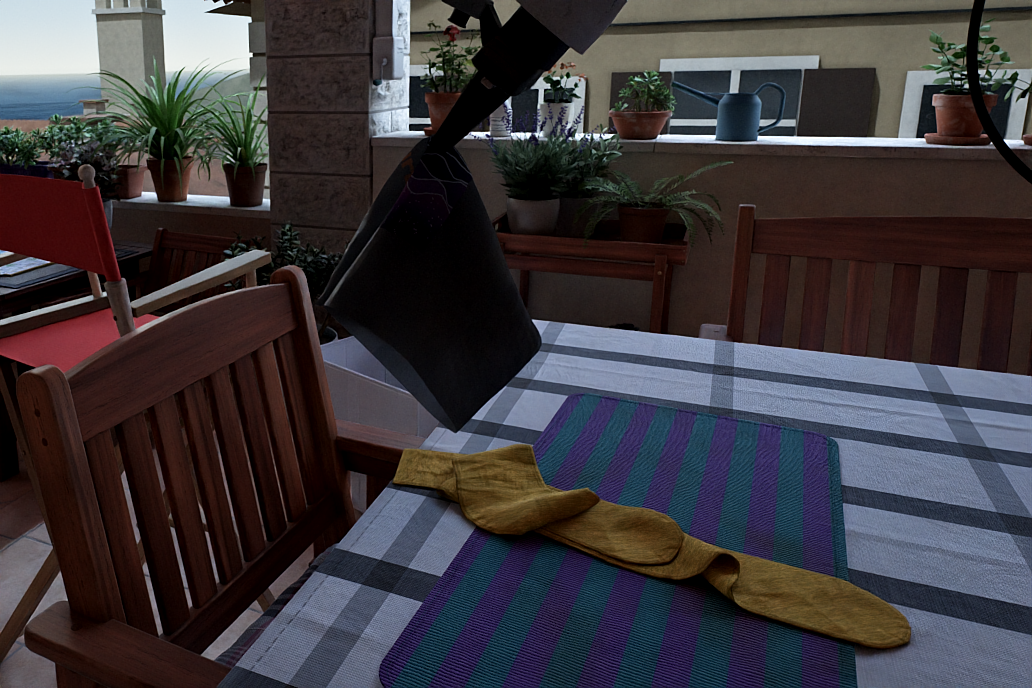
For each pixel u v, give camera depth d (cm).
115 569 90.5
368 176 325.4
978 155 235.3
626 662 57.8
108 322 167.7
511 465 84.2
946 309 155.9
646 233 251.0
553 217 262.3
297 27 325.6
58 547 87.5
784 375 109.9
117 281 121.4
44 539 218.7
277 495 117.3
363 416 221.1
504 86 63.9
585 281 295.5
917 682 55.7
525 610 63.5
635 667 57.3
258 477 114.2
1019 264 150.6
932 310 249.6
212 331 108.0
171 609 97.0
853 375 109.1
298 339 126.5
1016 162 63.0
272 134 340.5
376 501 80.4
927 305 249.9
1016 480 81.6
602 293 293.6
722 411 99.1
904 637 59.7
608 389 106.6
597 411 99.3
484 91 68.1
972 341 246.6
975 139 239.1
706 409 99.8
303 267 275.4
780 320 168.3
